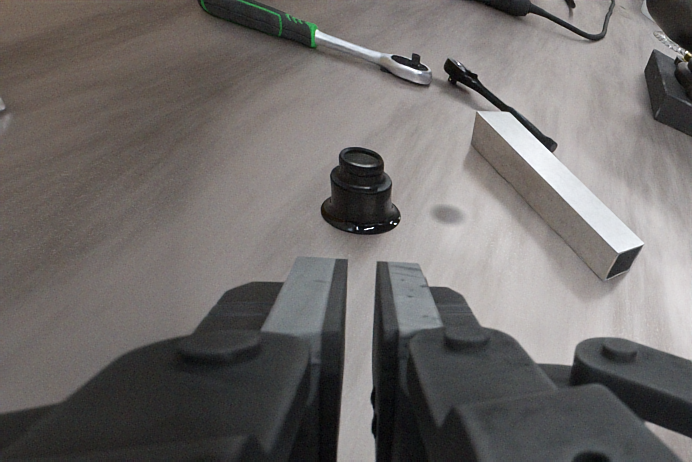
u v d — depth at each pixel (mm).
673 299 374
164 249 207
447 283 272
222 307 54
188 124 263
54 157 213
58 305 174
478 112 370
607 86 684
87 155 221
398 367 50
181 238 215
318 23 411
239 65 320
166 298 193
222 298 57
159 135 248
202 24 332
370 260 257
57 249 187
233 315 53
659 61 765
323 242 250
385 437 54
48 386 157
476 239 311
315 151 296
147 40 294
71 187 207
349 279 242
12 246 180
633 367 52
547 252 338
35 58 245
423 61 456
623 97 684
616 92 685
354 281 243
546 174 353
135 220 210
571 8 930
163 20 315
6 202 190
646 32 1141
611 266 334
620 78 747
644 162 547
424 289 66
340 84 361
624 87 722
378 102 369
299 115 313
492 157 379
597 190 442
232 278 213
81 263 188
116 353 172
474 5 652
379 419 53
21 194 195
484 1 668
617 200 447
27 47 248
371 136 334
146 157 235
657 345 324
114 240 200
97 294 183
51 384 157
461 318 68
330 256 246
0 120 213
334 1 455
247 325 51
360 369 211
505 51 584
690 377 53
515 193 371
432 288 78
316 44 380
